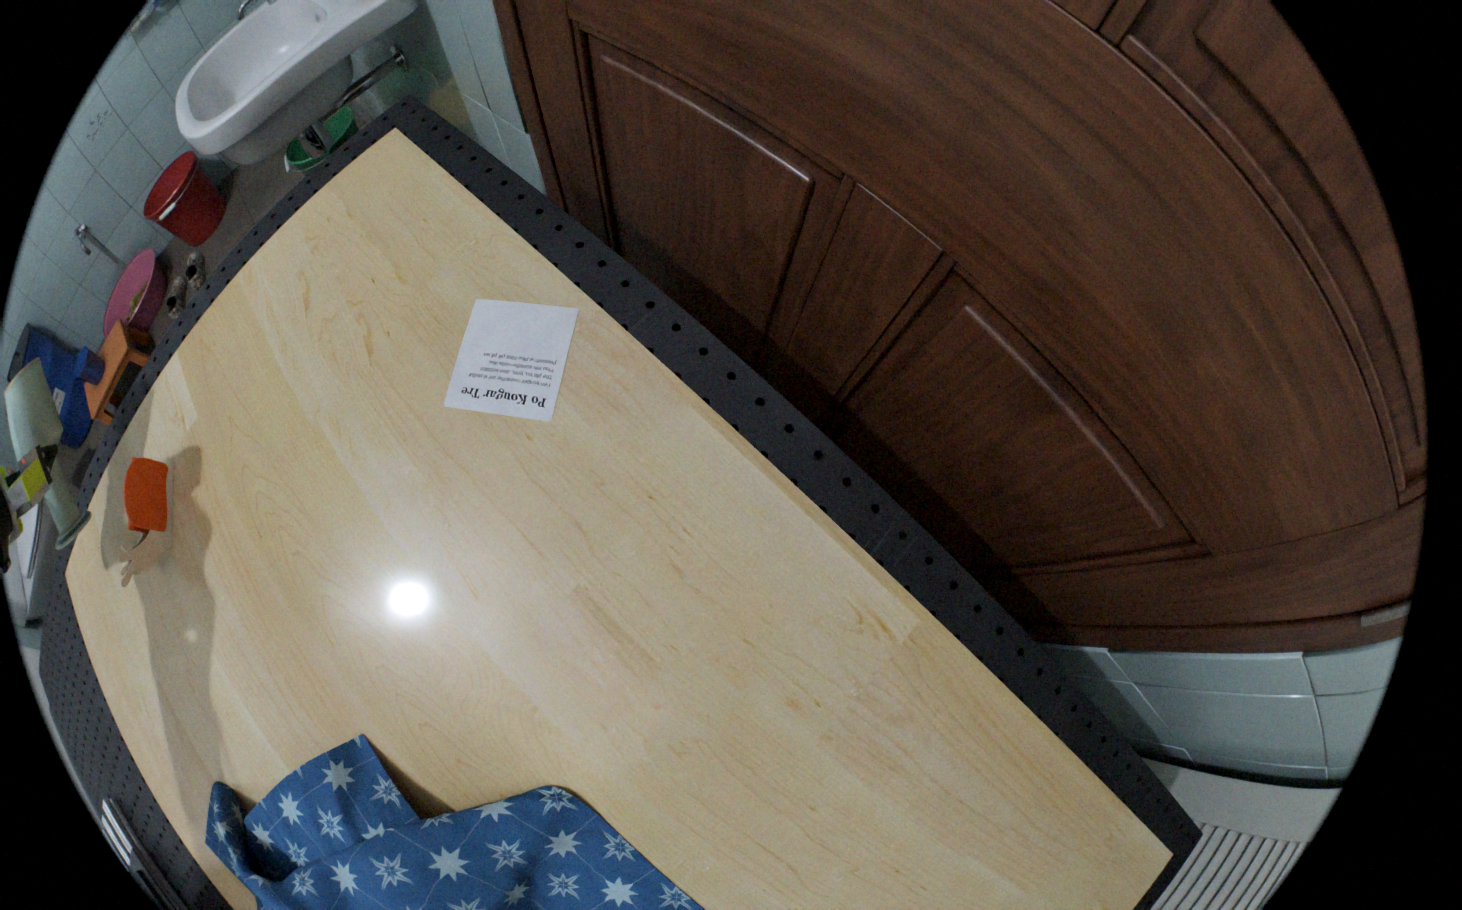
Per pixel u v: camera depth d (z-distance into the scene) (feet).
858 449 2.298
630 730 0.963
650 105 1.446
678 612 1.028
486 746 0.933
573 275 1.201
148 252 3.734
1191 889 0.899
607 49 1.363
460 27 1.659
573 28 1.327
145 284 3.841
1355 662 0.484
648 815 0.917
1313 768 0.685
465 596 1.010
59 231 2.122
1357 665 0.474
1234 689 1.060
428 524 1.041
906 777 0.954
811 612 1.039
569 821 0.881
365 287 1.174
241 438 1.057
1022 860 0.891
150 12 1.318
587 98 1.630
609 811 0.915
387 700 0.939
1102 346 0.916
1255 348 0.583
